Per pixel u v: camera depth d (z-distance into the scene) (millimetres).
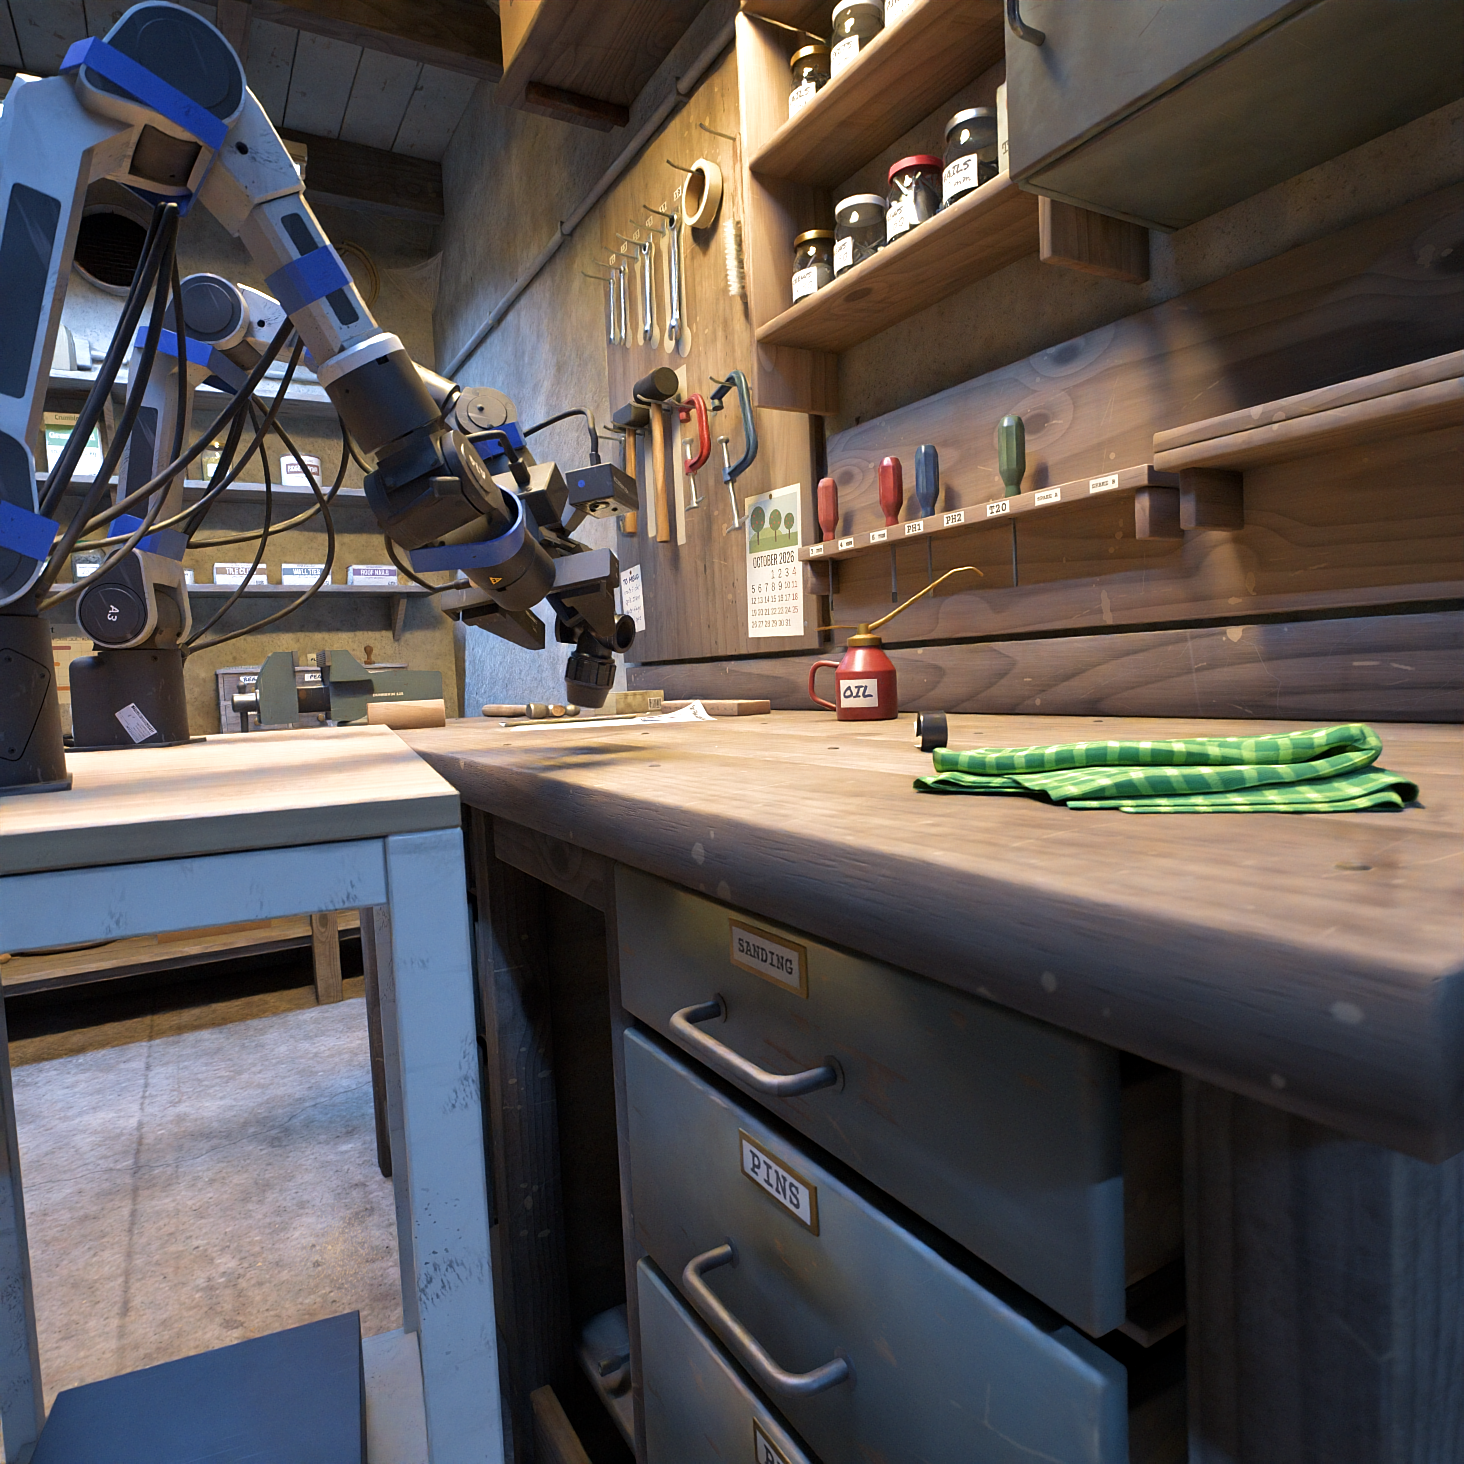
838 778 589
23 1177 1911
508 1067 1040
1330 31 654
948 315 1241
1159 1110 343
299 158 2672
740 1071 450
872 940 368
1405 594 784
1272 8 638
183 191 585
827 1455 477
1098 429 1028
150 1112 2184
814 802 489
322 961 2873
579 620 876
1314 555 844
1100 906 274
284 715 1570
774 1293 511
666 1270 635
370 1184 1820
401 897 392
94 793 461
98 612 846
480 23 2452
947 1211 384
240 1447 883
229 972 3247
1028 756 497
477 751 974
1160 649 981
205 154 540
